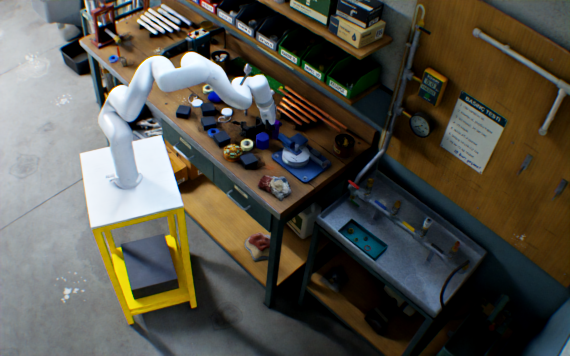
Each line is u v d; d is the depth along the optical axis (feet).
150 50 8.940
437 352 7.066
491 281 7.352
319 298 8.385
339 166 7.387
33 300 8.560
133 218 6.489
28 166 10.696
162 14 9.809
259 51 8.673
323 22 6.465
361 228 7.178
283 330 8.748
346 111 7.762
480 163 6.278
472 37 5.444
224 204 9.717
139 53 8.858
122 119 6.237
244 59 8.942
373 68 6.910
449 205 7.255
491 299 7.538
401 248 7.056
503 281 7.159
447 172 6.793
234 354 8.363
